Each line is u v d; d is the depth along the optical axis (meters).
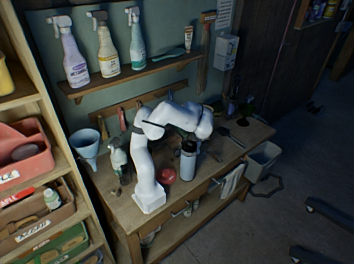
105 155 1.350
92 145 0.901
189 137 1.492
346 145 2.762
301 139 2.839
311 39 2.497
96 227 1.237
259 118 1.692
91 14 0.842
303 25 2.137
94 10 0.854
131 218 1.035
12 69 0.787
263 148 1.585
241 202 2.110
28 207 1.013
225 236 1.856
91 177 1.218
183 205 1.228
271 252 1.761
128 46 1.104
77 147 0.881
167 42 1.242
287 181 2.312
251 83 2.127
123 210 1.066
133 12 0.930
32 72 0.620
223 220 1.966
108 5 0.949
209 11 1.322
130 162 1.308
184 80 1.460
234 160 1.344
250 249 1.777
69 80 0.911
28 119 0.935
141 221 1.024
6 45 0.804
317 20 2.309
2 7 0.529
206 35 1.370
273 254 1.750
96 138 0.974
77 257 1.225
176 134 1.443
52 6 0.842
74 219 1.049
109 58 0.962
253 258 1.725
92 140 0.991
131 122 1.373
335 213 1.870
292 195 2.179
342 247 1.798
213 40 1.469
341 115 3.277
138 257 1.239
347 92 3.830
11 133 0.803
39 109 0.989
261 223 1.949
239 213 2.021
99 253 1.471
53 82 0.966
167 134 1.402
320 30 2.529
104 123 1.247
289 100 3.049
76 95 0.906
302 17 2.010
